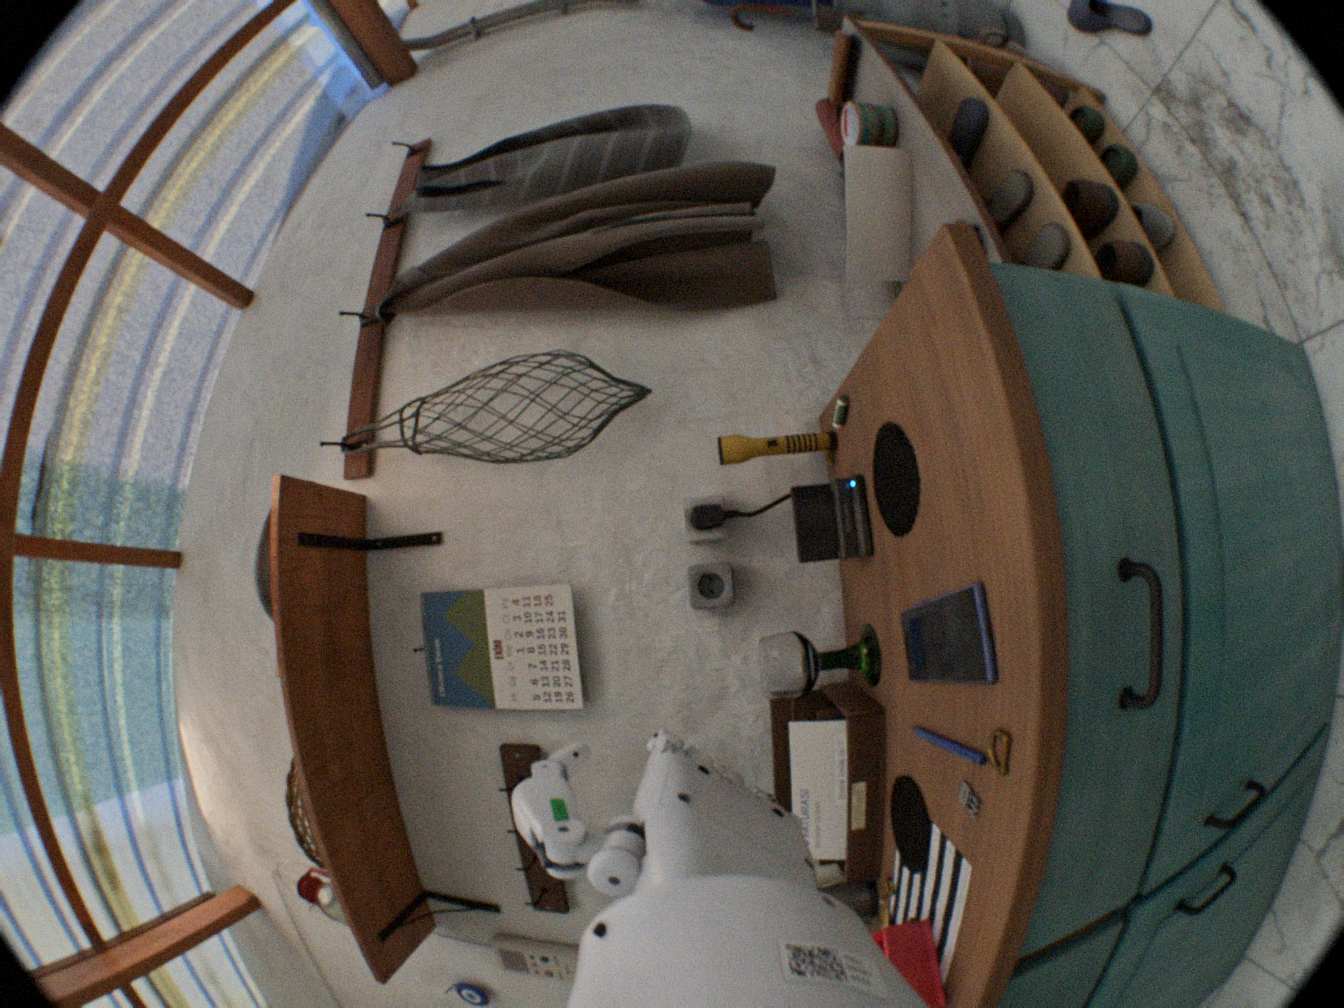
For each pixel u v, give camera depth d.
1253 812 0.154
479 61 0.947
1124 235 0.415
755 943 0.060
